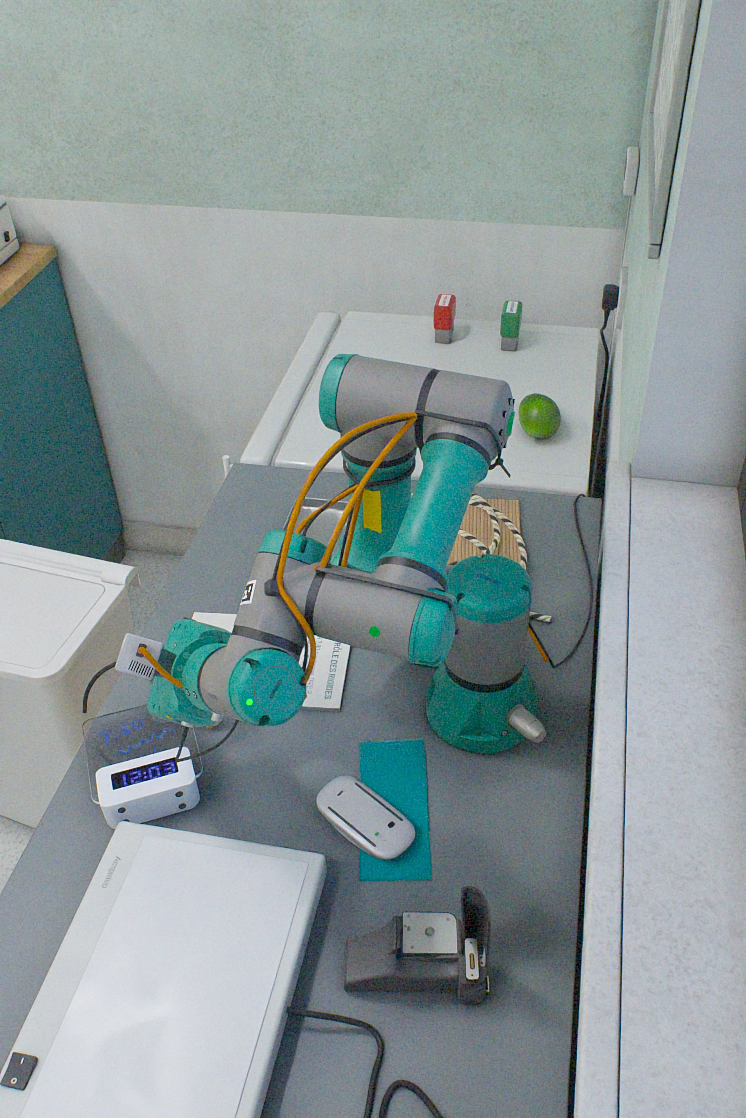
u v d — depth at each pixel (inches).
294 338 89.28
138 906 36.99
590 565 53.05
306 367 74.19
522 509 56.91
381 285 84.22
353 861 39.79
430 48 71.49
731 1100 23.40
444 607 31.16
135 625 101.28
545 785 42.33
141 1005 34.14
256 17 72.53
